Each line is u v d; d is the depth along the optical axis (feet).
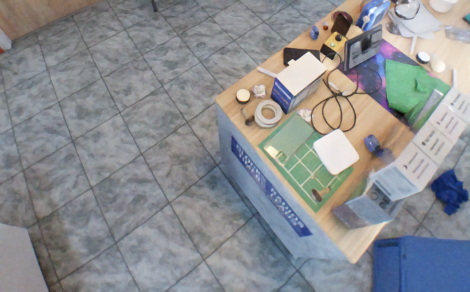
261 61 6.855
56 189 4.712
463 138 5.300
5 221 4.228
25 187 4.688
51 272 3.749
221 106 2.964
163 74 6.582
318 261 3.975
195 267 3.949
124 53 7.012
